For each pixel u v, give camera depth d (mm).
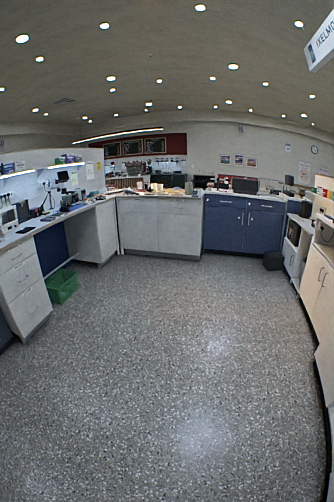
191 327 1690
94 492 433
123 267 2727
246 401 979
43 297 1604
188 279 2415
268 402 927
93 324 1726
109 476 555
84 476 521
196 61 2635
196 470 600
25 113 3996
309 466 366
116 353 1435
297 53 1391
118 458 675
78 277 2491
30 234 1396
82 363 1315
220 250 2998
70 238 2649
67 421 850
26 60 1570
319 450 432
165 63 2789
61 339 1518
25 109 3701
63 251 2639
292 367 1128
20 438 614
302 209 2157
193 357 1389
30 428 715
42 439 674
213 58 2426
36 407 880
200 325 1705
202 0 876
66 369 1240
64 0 606
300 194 2297
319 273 1331
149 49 2221
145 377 1238
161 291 2208
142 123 7107
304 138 5504
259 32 1271
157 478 566
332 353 822
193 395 1087
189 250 2773
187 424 894
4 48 956
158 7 1082
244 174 6929
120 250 3249
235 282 2301
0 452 434
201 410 976
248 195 2510
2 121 3772
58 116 5379
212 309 1893
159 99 5195
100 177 3337
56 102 4014
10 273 1227
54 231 2421
